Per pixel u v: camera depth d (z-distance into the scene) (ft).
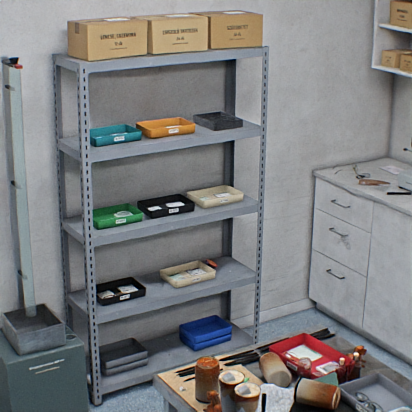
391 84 15.955
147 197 13.683
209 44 12.437
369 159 16.234
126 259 13.828
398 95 15.919
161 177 13.713
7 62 11.132
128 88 12.873
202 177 14.164
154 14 12.716
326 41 14.740
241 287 15.410
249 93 14.164
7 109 11.637
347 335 15.422
